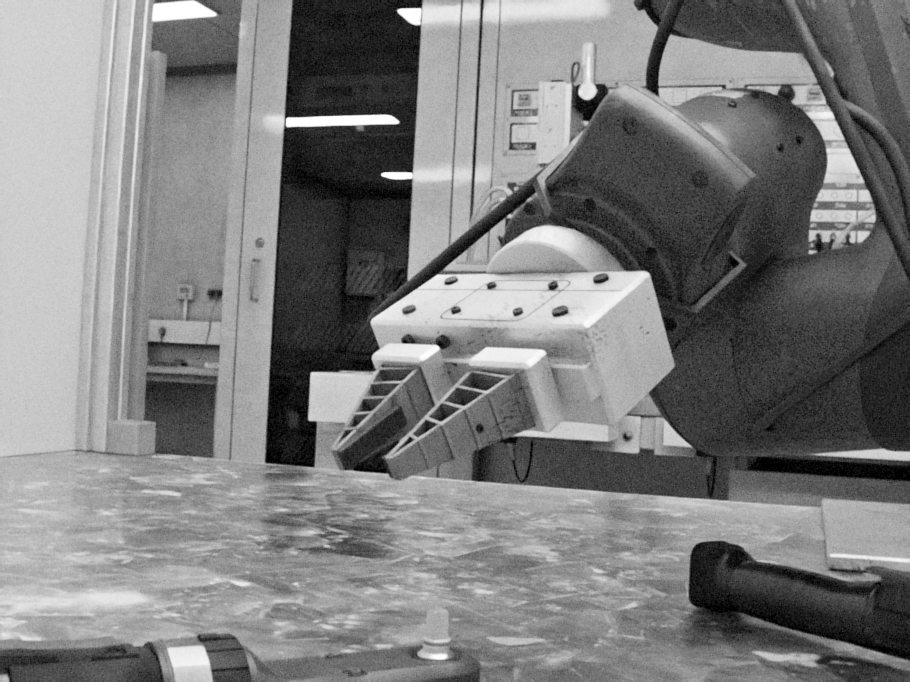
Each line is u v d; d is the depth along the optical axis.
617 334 0.375
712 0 0.523
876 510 0.889
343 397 1.815
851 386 0.450
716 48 2.599
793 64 2.541
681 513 0.905
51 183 1.110
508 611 0.518
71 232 1.146
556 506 0.915
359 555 0.645
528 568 0.631
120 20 1.180
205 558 0.608
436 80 2.819
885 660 0.449
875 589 0.448
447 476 2.767
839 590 0.465
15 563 0.559
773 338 0.474
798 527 0.847
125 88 1.163
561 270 0.417
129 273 1.185
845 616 0.454
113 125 1.167
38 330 1.101
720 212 0.388
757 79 2.564
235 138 2.996
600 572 0.628
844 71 0.476
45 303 1.110
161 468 1.044
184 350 5.789
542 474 2.692
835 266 0.468
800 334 0.464
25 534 0.645
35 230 1.090
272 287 2.942
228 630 0.454
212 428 5.718
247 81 2.992
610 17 2.682
